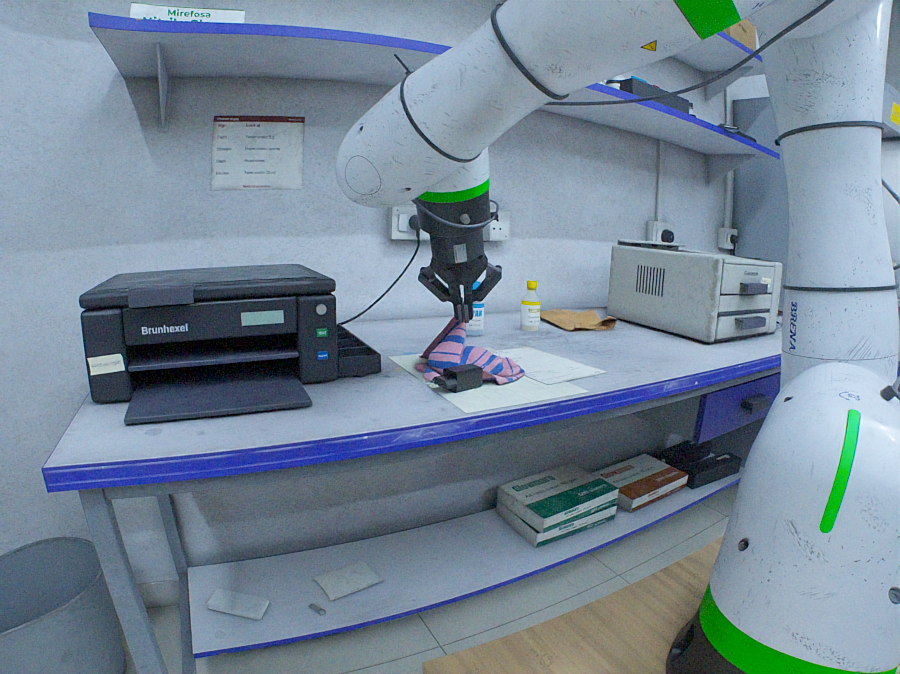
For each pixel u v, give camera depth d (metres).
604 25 0.293
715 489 1.569
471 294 0.755
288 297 0.688
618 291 1.326
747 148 1.441
